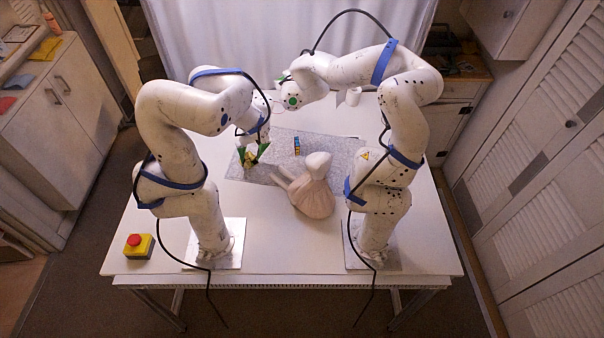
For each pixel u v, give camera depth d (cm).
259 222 112.9
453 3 190.5
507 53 154.0
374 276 99.8
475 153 200.7
